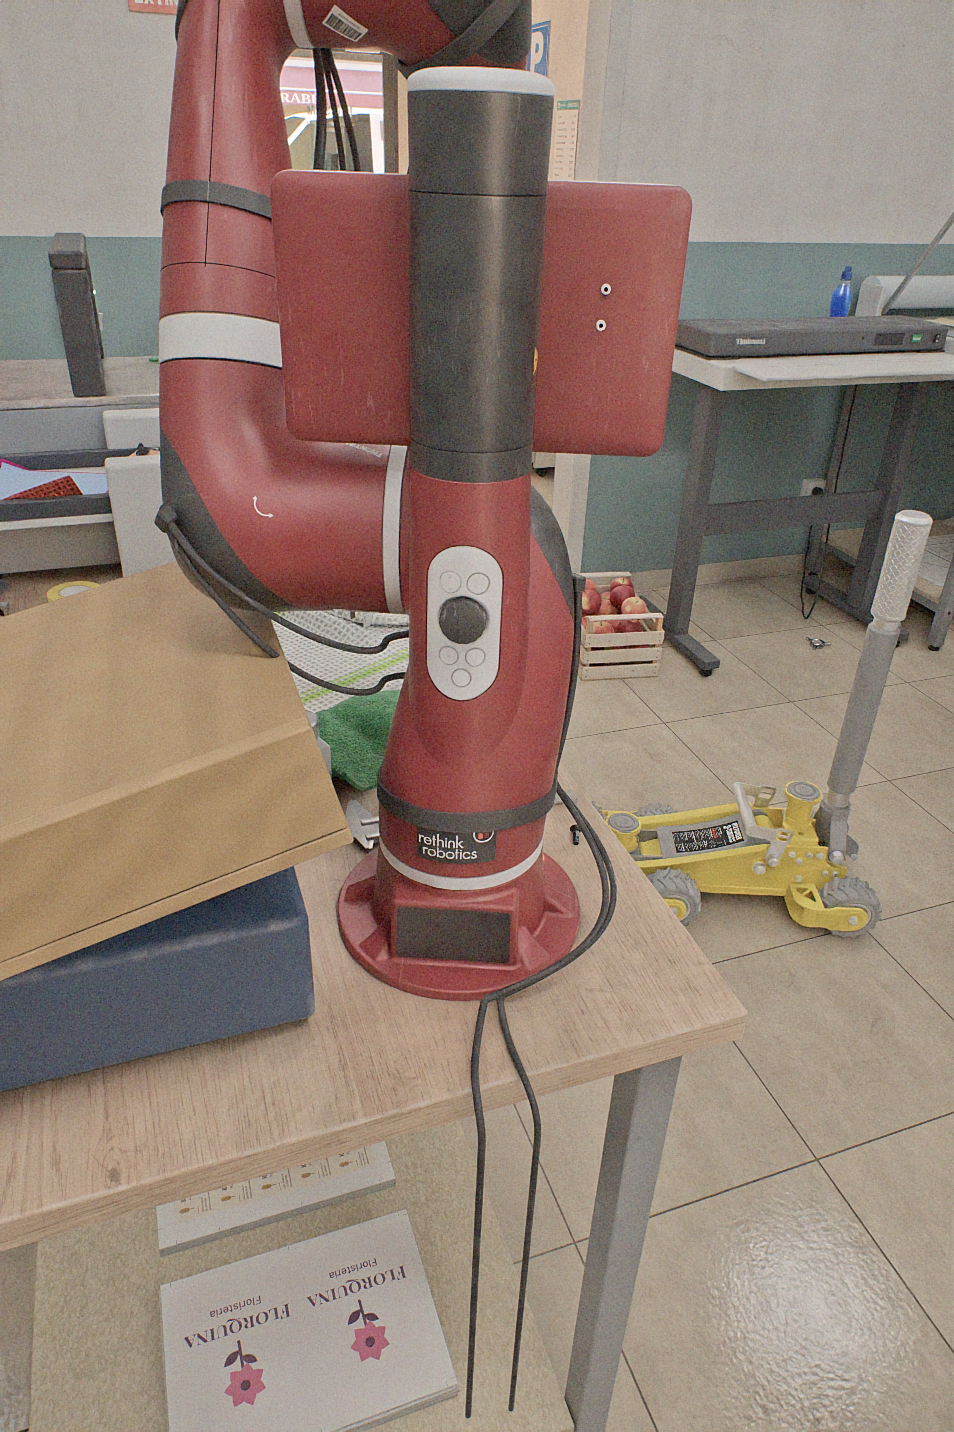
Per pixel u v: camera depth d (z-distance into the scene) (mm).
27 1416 1247
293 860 538
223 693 690
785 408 3522
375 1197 1336
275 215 580
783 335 2795
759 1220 1513
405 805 712
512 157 512
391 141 6991
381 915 790
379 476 678
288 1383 1105
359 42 698
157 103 2441
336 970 765
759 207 3112
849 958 2019
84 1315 1189
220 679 708
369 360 616
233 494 679
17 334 2587
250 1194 1314
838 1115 1685
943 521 3943
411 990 744
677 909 2027
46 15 2284
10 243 2482
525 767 705
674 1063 795
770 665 3180
